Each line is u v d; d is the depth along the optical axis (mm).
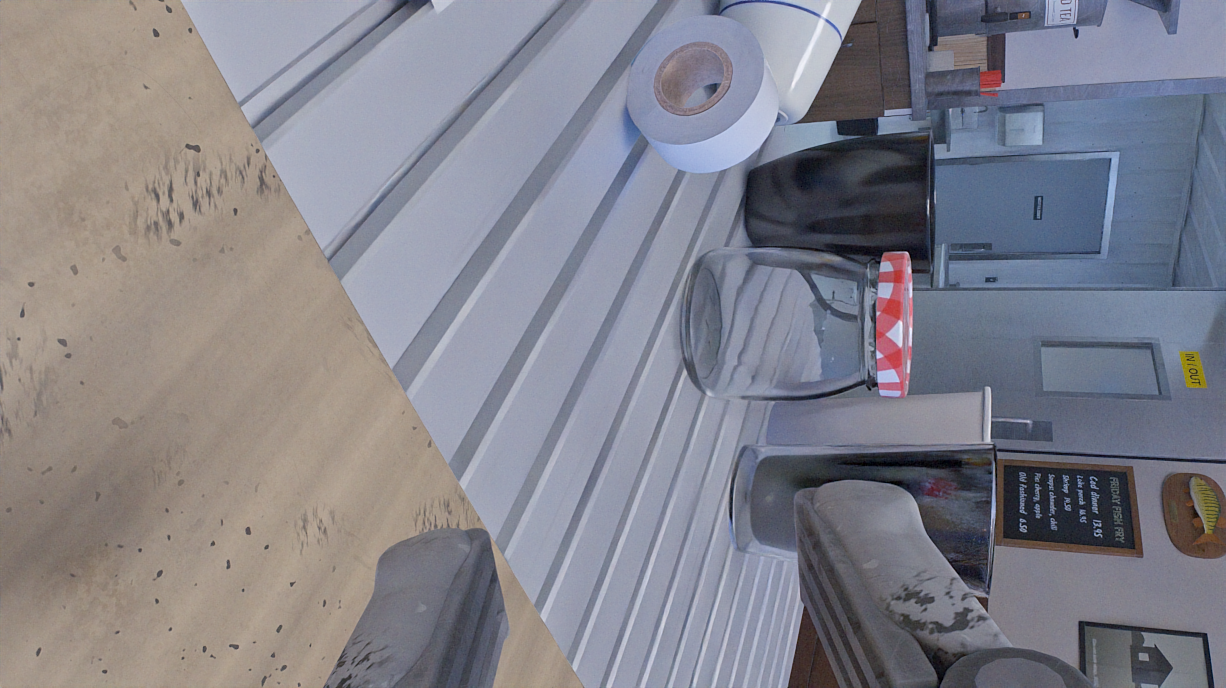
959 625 68
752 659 534
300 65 180
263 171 146
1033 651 62
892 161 430
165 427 129
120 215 120
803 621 2710
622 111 315
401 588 87
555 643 255
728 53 304
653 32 345
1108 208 6333
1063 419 2843
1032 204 6578
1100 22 2303
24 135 106
